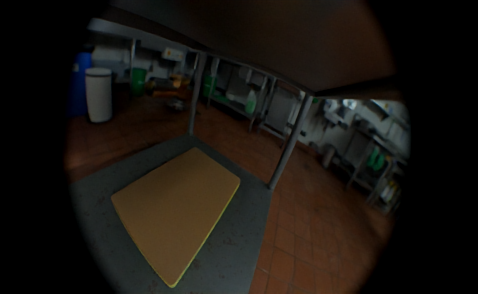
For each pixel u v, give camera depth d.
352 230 0.868
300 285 0.449
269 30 0.146
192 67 2.983
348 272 0.509
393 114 1.344
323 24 0.078
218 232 0.368
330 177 1.820
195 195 0.409
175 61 2.497
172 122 1.399
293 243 0.670
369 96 0.107
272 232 0.709
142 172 0.419
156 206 0.312
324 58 0.134
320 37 0.098
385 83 0.078
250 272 0.288
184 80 1.563
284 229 0.750
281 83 1.851
